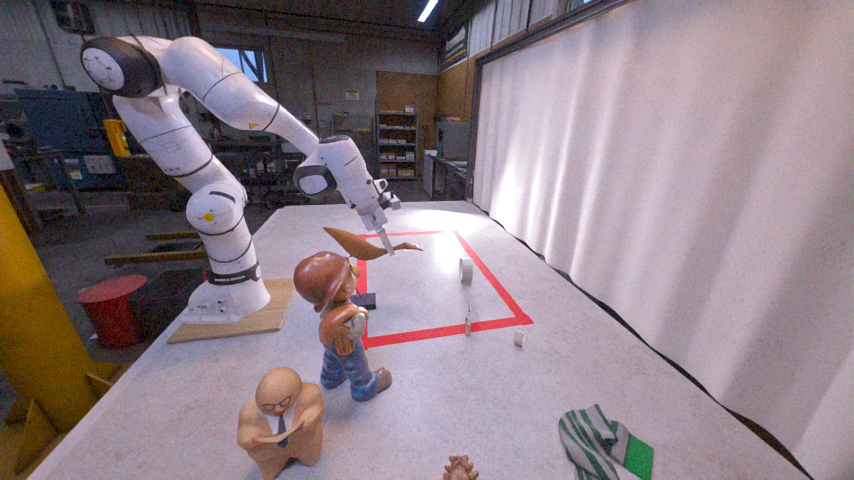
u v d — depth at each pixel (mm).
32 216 3298
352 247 797
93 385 1347
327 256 538
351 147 647
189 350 708
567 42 1061
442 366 692
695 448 535
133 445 504
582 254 1029
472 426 559
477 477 479
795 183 505
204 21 4971
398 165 6956
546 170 1220
